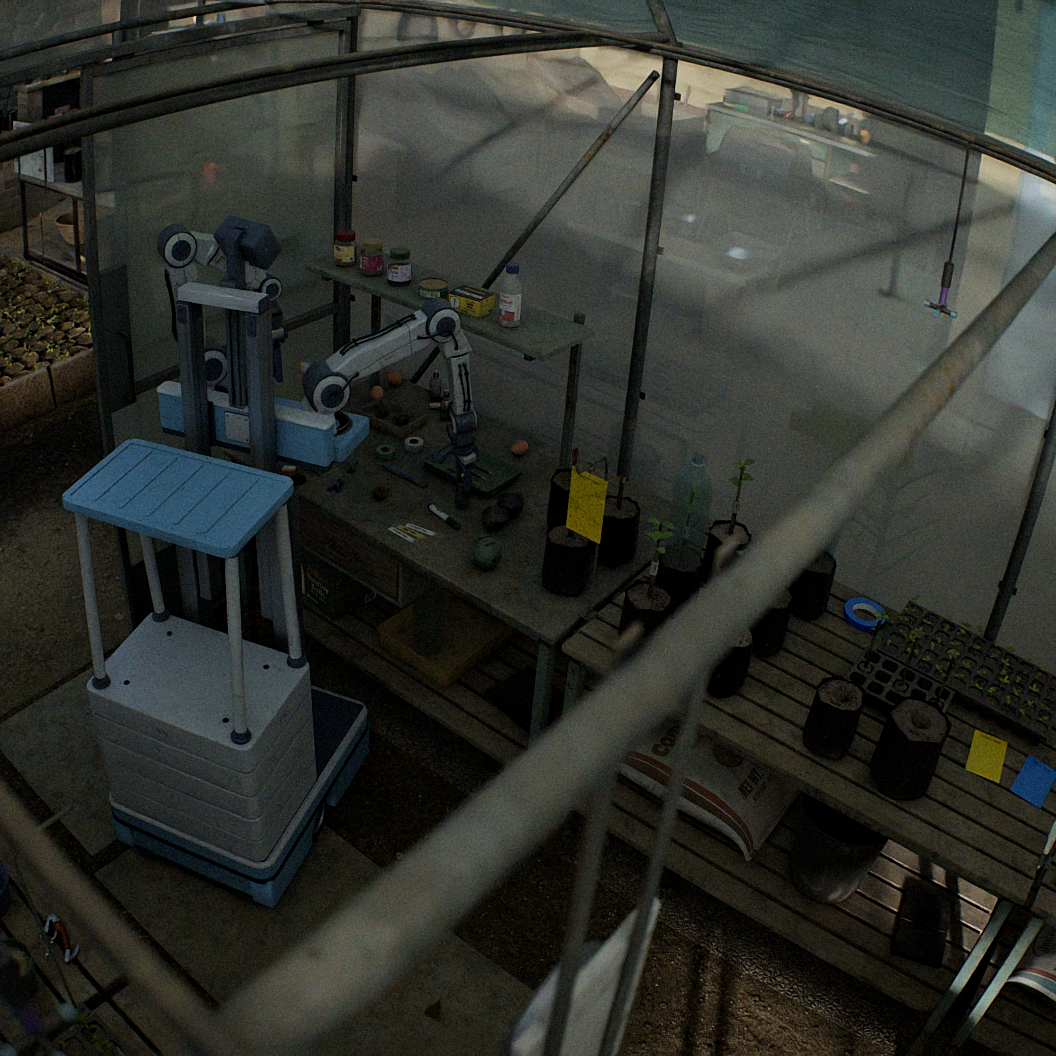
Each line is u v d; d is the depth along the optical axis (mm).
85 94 2553
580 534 2749
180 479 2406
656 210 2905
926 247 2458
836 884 2586
